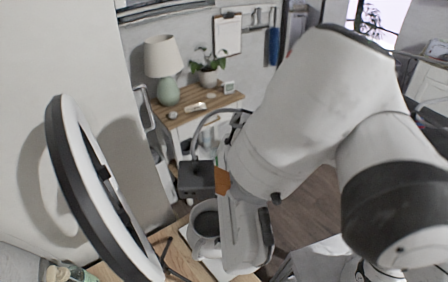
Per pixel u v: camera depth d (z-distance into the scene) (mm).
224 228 275
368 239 122
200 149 1751
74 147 139
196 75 1483
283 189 217
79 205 125
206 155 1703
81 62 285
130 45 1086
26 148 283
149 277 161
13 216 318
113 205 238
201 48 1340
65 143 136
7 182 285
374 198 121
